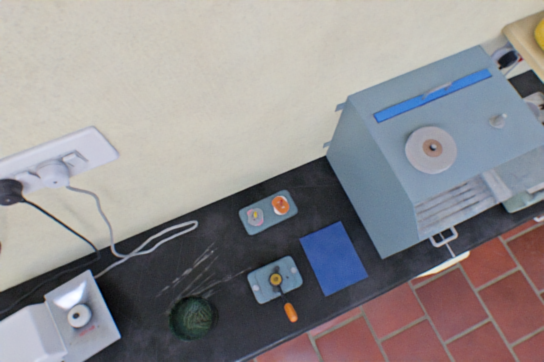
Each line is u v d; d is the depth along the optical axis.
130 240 1.060
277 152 0.969
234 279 1.028
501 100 0.843
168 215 1.042
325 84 0.749
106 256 1.044
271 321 0.993
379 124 0.817
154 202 0.916
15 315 0.855
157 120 0.612
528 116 0.830
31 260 0.909
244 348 0.969
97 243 0.999
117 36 0.428
